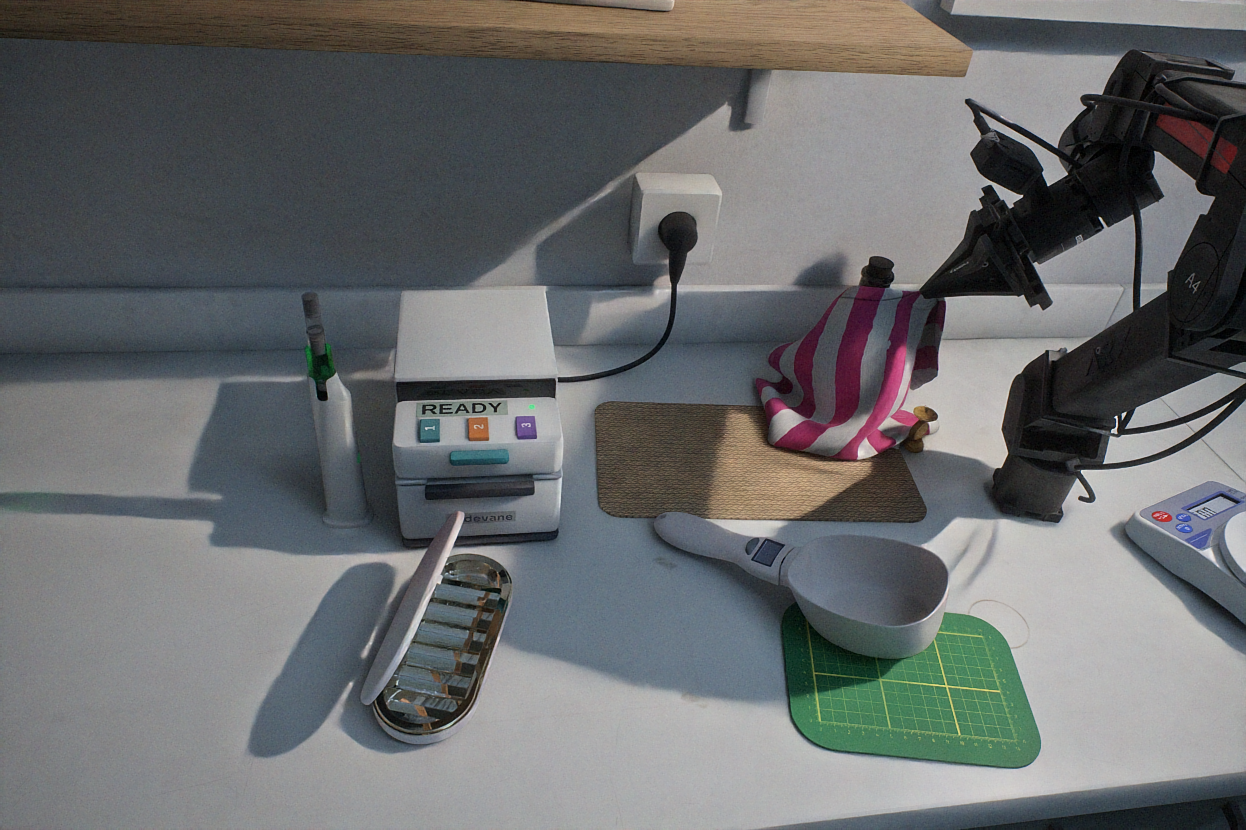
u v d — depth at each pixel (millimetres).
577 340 956
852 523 780
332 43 558
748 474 815
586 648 651
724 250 931
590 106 811
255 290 864
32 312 838
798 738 608
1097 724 638
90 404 816
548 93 797
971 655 673
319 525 724
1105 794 605
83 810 529
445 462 655
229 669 612
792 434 836
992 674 661
